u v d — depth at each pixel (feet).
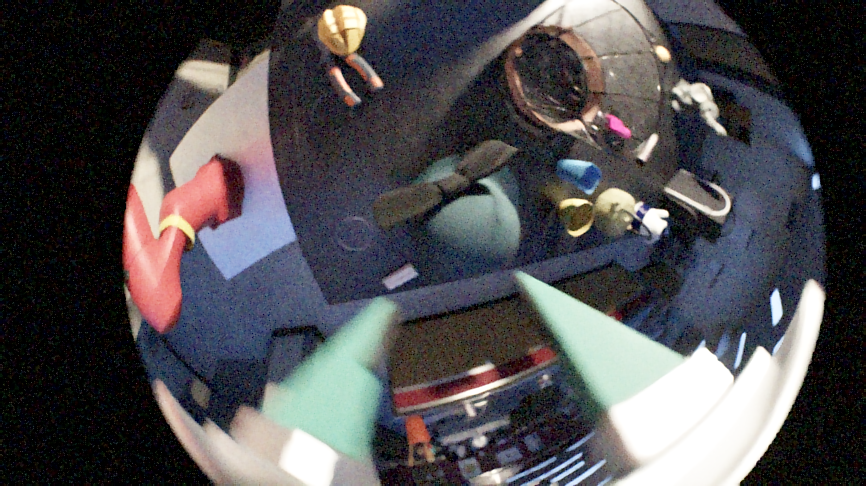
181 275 1.867
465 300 6.515
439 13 0.655
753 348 2.724
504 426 10.499
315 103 0.747
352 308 5.123
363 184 1.136
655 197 2.418
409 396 4.009
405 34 0.695
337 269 1.364
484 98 1.087
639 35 0.889
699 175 7.783
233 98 0.492
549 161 1.504
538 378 4.846
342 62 0.671
